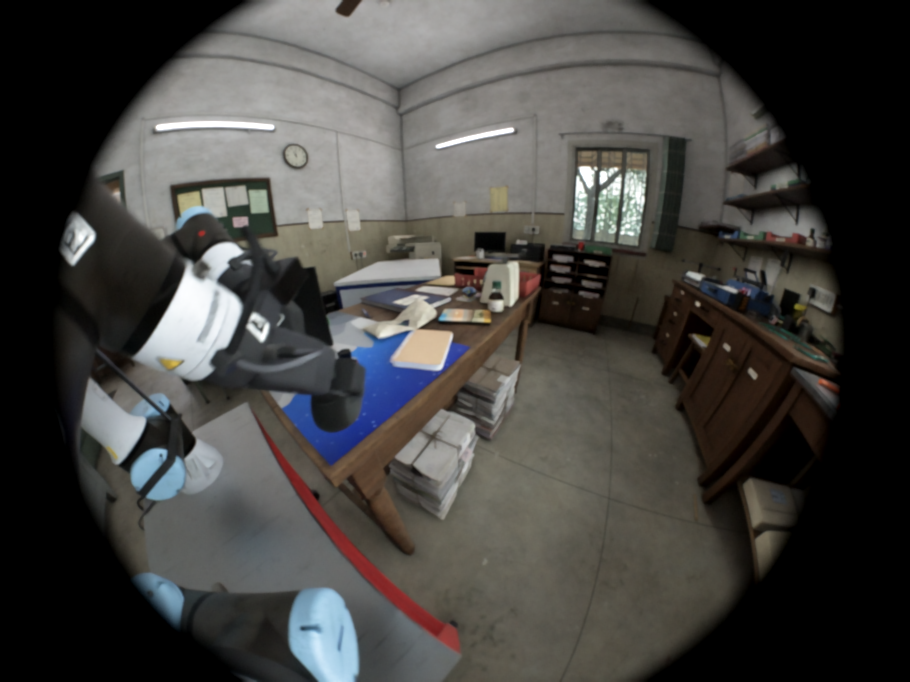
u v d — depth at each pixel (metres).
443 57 1.734
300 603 0.089
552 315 2.474
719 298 0.845
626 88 1.215
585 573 0.505
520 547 0.635
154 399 0.237
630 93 1.224
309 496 0.641
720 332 0.816
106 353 1.430
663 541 0.510
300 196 2.049
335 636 0.082
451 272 3.501
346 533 0.683
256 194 1.646
